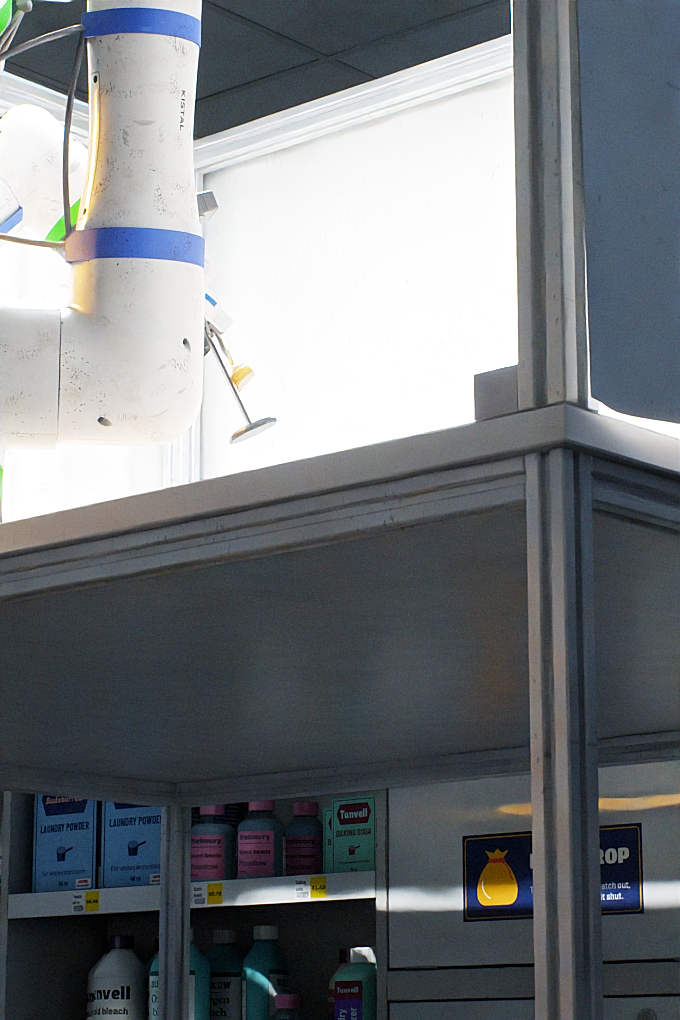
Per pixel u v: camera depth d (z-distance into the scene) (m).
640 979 3.306
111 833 4.021
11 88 3.609
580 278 1.710
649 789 3.347
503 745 3.221
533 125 1.733
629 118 1.760
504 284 3.465
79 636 2.411
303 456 3.650
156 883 3.945
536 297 1.705
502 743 3.201
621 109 1.757
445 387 3.492
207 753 3.299
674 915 3.289
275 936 3.890
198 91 6.315
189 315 2.269
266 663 2.571
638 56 1.778
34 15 5.860
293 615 2.301
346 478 1.789
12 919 4.116
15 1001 4.095
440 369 3.508
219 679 2.676
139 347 2.241
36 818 4.146
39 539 2.000
